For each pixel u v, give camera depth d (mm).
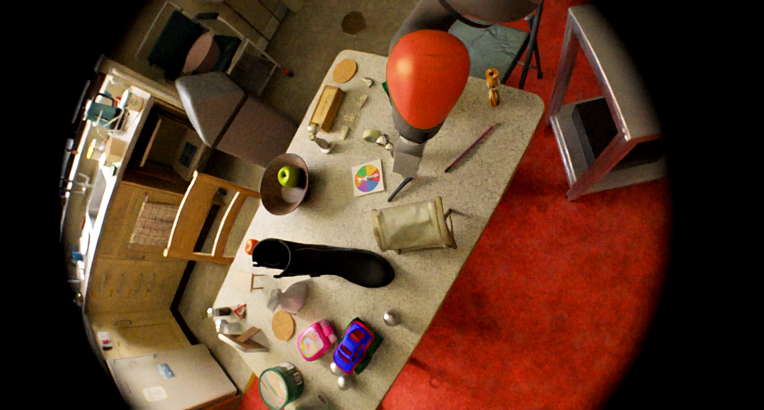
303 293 844
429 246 667
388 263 743
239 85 1449
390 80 422
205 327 2156
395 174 796
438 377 1310
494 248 1306
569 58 800
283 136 1759
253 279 915
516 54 958
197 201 1127
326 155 926
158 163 2042
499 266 1281
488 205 667
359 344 654
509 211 1303
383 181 810
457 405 1243
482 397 1202
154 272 1981
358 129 885
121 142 1512
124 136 1550
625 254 1044
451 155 731
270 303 774
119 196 1565
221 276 2157
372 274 723
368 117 875
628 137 545
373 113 869
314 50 2132
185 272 2288
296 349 845
